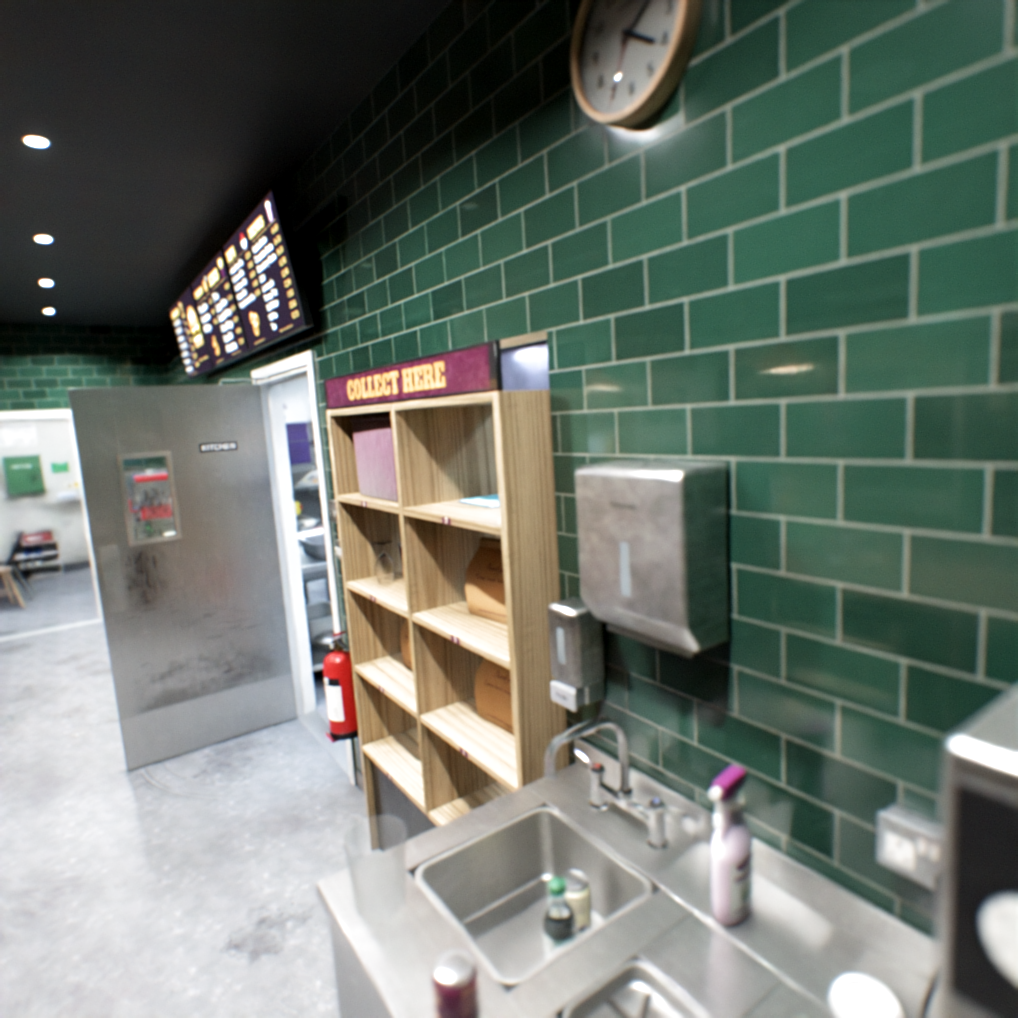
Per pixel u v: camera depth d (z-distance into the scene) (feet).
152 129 7.698
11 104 6.934
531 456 5.281
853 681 3.460
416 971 3.536
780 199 3.442
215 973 7.181
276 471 12.819
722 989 3.314
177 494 11.690
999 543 2.832
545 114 4.855
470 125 5.661
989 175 2.690
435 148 6.177
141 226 11.234
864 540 3.313
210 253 13.203
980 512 2.875
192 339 15.300
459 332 6.256
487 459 7.326
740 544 3.934
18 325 19.457
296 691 13.413
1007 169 2.639
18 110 7.068
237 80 6.735
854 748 3.505
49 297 16.316
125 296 16.745
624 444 4.629
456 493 7.132
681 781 4.603
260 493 12.521
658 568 3.911
